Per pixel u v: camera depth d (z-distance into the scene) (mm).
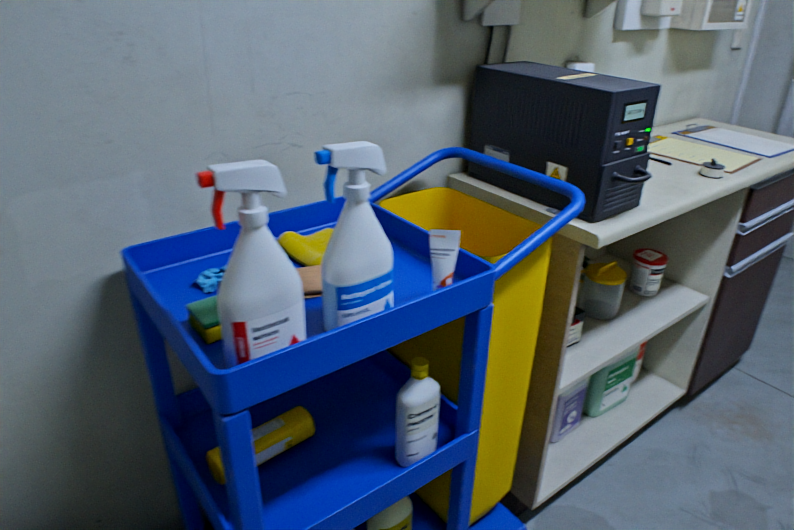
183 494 1173
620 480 1689
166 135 961
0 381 938
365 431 1120
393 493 964
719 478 1699
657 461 1758
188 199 1027
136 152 941
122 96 897
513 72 1209
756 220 1661
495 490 1302
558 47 1486
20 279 901
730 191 1423
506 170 1164
